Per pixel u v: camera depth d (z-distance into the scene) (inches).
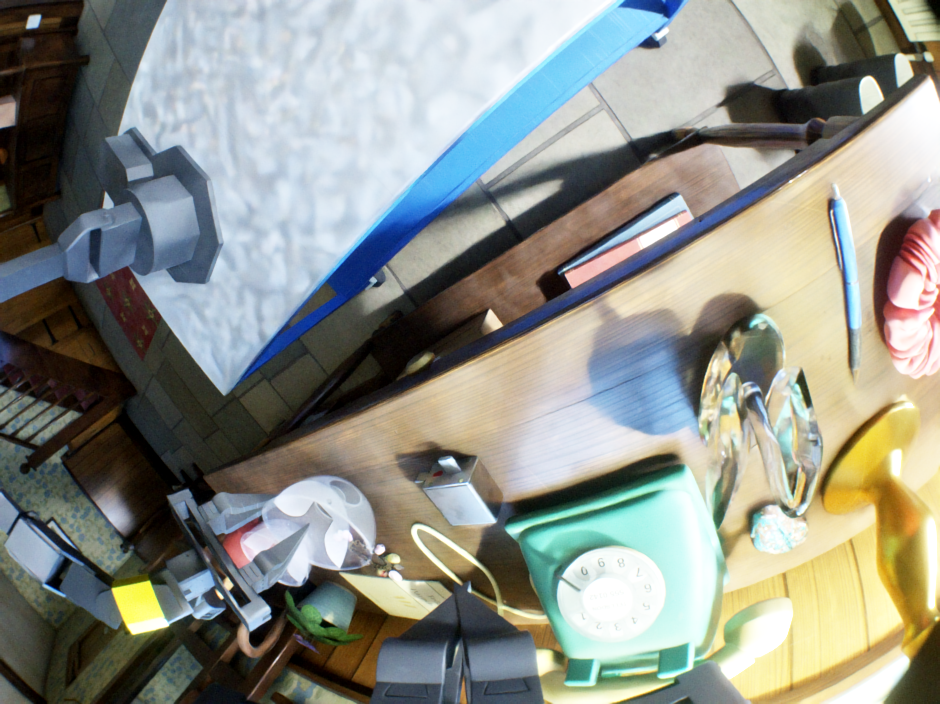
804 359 5.55
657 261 6.65
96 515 95.07
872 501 3.88
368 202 13.55
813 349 5.35
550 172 32.07
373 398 12.31
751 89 19.69
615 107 26.80
